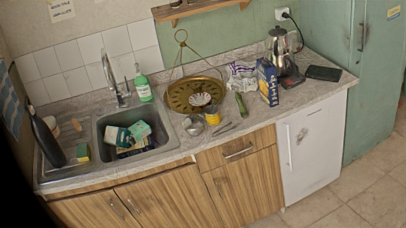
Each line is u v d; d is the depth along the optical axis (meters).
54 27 1.038
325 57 1.836
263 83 1.340
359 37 1.635
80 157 0.856
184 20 1.502
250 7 1.730
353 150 1.989
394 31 1.828
